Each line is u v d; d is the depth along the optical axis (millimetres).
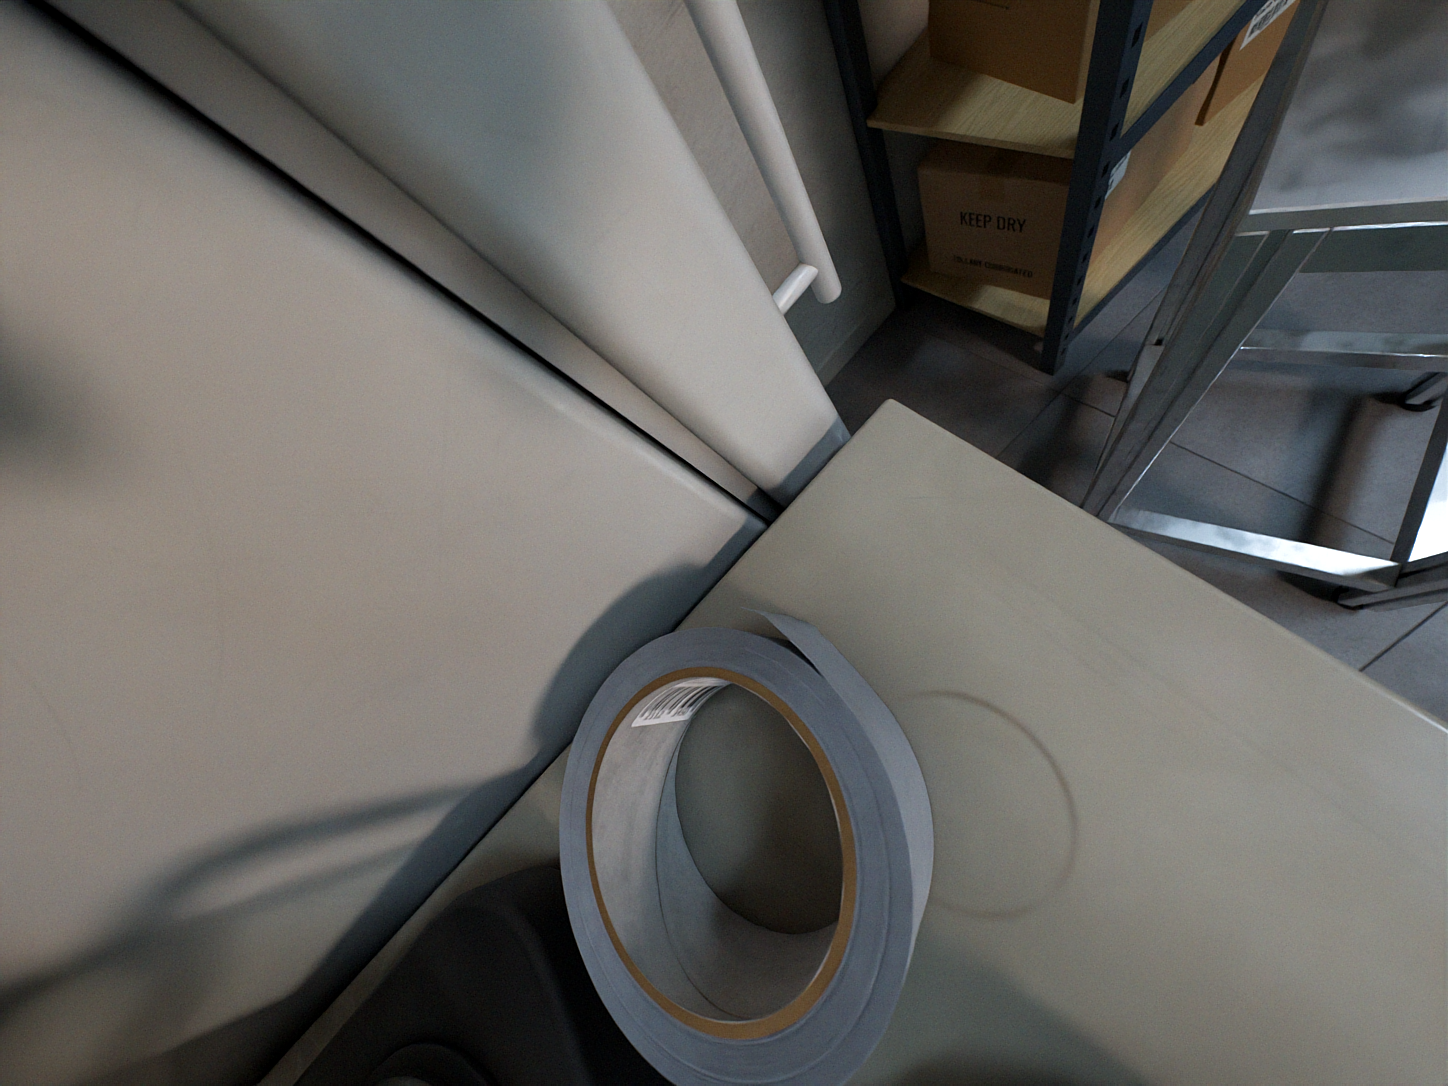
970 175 795
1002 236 860
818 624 168
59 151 57
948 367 1101
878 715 130
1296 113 269
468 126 76
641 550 177
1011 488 148
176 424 79
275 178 76
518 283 103
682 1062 109
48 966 138
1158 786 113
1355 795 98
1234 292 320
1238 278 304
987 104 672
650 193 99
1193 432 834
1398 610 660
